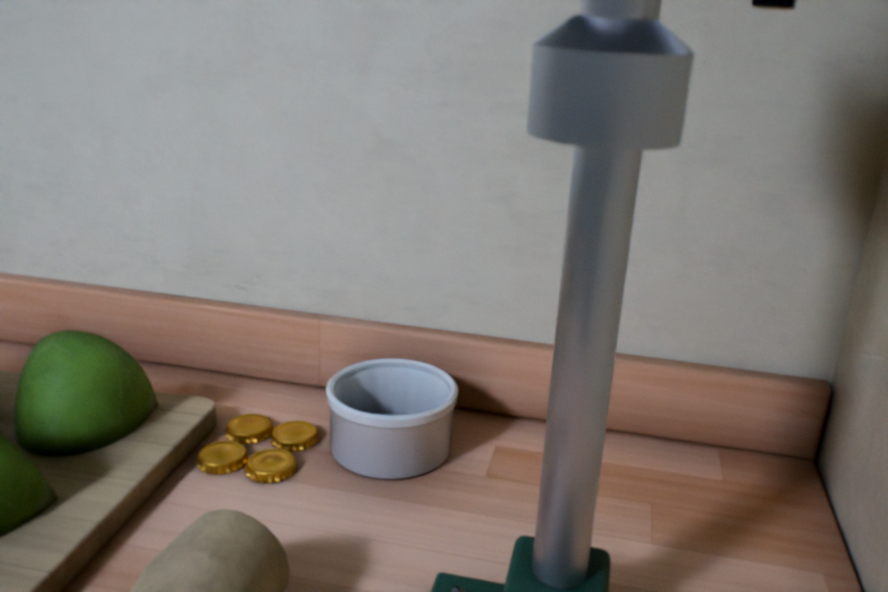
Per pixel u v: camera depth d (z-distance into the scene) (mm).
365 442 522
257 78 589
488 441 585
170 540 464
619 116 204
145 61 603
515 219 584
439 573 432
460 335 614
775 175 536
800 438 576
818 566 471
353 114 583
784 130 525
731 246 558
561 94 208
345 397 574
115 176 642
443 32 550
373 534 478
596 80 202
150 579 358
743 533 497
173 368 669
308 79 581
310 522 486
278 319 635
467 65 554
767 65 514
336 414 532
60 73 621
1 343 697
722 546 484
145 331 666
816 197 535
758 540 491
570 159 561
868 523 467
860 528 479
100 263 673
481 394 619
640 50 200
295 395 635
